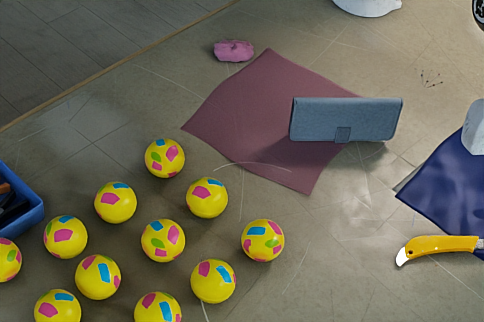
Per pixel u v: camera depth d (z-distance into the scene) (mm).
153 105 1313
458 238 1161
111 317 1013
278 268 1106
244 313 1045
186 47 1436
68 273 1053
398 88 1430
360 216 1195
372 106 1240
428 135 1348
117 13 2948
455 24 1613
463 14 1647
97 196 1094
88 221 1122
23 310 1001
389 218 1199
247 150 1265
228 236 1136
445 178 1276
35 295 1020
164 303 967
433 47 1540
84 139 1237
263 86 1384
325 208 1198
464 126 1040
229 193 1195
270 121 1321
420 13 1624
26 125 1243
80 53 2752
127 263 1078
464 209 1231
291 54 1460
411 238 1175
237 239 1134
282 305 1061
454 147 1334
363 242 1158
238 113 1325
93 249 1088
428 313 1079
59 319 940
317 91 1393
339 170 1259
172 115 1302
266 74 1409
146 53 1410
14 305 1004
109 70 1365
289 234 1152
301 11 1567
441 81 1464
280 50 1465
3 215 1084
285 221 1169
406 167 1284
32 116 1259
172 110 1310
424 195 1242
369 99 1238
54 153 1208
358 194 1227
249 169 1231
